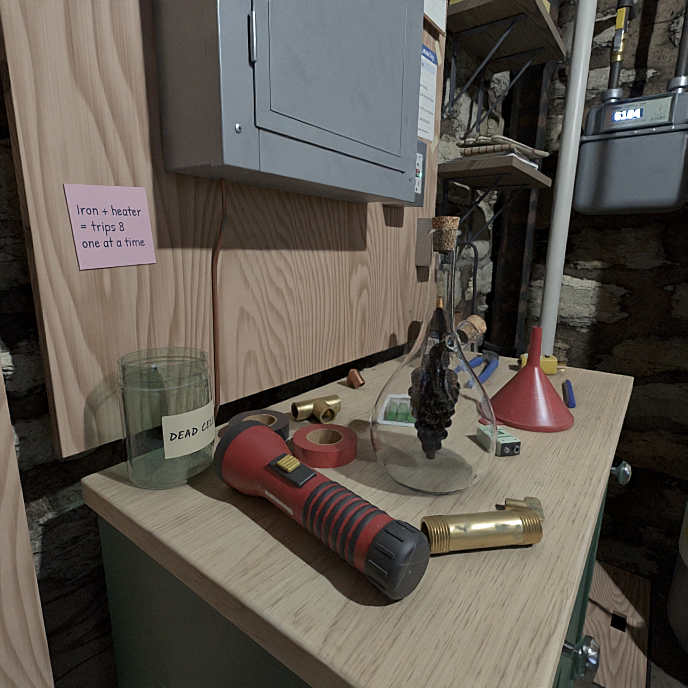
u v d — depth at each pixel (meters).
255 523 0.351
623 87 1.311
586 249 1.434
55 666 0.515
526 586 0.289
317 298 0.683
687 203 1.264
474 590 0.285
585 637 0.350
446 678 0.226
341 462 0.444
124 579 0.420
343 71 0.493
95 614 0.540
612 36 1.301
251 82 0.397
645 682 1.019
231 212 0.527
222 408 0.663
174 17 0.400
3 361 0.417
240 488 0.369
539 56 1.104
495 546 0.322
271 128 0.420
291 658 0.253
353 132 0.523
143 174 0.435
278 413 0.536
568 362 1.541
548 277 1.247
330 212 0.678
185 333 0.500
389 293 0.862
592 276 1.450
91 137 0.392
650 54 1.266
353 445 0.454
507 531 0.317
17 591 0.397
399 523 0.282
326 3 0.456
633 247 1.359
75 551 0.499
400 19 0.569
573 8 1.356
